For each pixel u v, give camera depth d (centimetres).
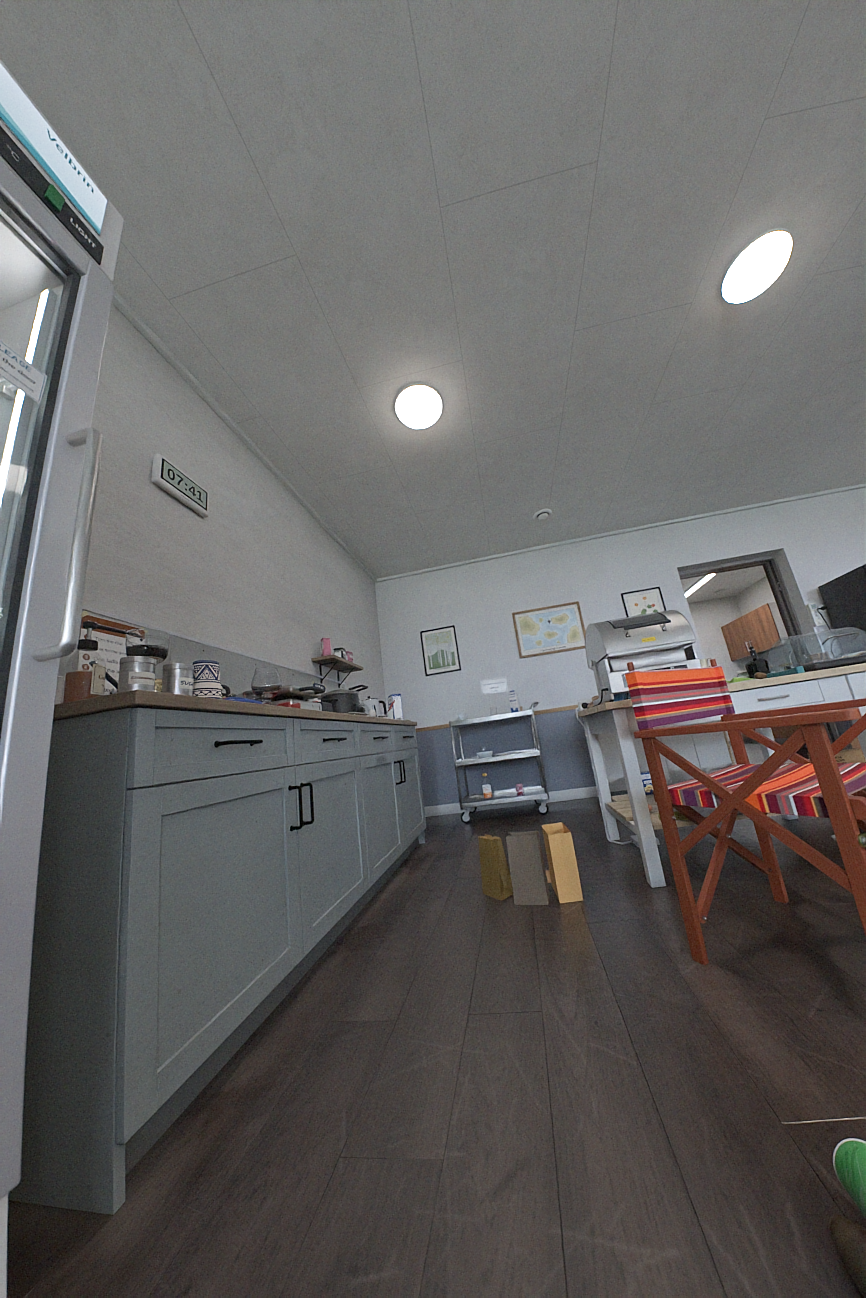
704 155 124.2
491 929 131.6
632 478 304.0
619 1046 75.6
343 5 88.4
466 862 208.5
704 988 87.8
